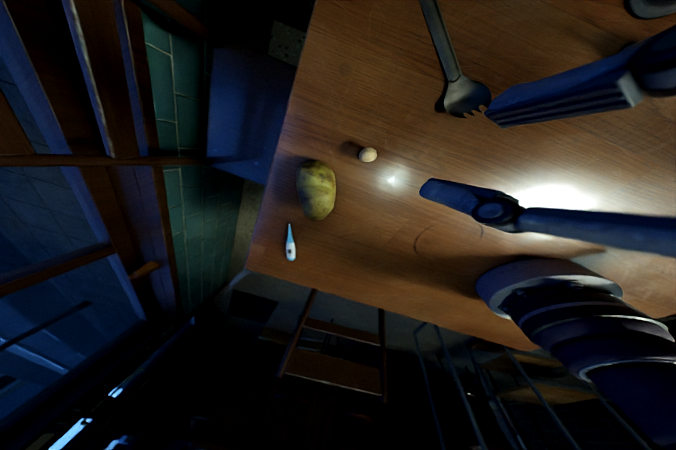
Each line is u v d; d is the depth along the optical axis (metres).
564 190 0.220
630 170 0.199
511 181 0.222
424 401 2.120
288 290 1.714
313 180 0.205
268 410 1.640
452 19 0.152
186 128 0.577
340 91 0.191
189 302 1.275
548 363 1.413
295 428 1.596
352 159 0.231
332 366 0.612
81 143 0.443
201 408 2.334
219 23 0.499
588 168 0.203
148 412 1.790
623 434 1.992
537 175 0.214
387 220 0.280
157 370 1.601
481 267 0.312
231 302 2.011
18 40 0.313
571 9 0.141
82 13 0.236
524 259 0.290
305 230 0.315
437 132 0.201
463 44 0.159
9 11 0.292
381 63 0.174
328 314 1.890
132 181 0.529
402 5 0.151
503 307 0.298
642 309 0.321
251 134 0.488
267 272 0.405
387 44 0.165
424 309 0.410
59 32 0.339
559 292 0.242
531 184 0.221
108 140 0.333
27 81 0.351
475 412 2.194
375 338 0.735
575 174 0.208
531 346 0.444
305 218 0.299
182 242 0.860
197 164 0.518
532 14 0.145
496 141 0.199
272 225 0.318
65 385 0.801
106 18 0.254
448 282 0.346
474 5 0.146
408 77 0.177
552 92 0.053
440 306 0.395
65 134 0.413
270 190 0.275
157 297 0.992
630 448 1.923
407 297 0.392
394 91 0.185
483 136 0.198
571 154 0.197
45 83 0.356
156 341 1.155
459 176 0.226
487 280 0.307
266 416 1.603
